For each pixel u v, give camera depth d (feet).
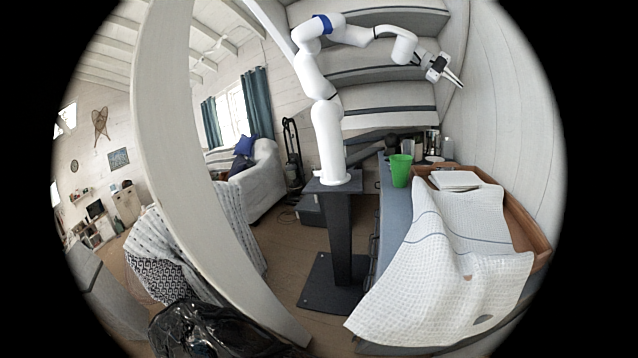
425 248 0.598
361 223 4.688
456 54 0.933
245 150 6.364
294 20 1.408
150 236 1.077
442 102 1.889
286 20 1.424
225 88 7.102
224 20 3.946
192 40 4.479
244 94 6.578
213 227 0.636
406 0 0.720
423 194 0.975
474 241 0.516
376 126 2.852
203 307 0.891
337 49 2.009
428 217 0.745
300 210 4.936
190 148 0.541
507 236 0.348
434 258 0.496
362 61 1.953
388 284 0.570
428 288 0.389
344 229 2.044
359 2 0.995
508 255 0.217
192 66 6.553
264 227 5.374
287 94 6.212
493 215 0.576
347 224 1.996
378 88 2.630
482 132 1.036
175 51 0.357
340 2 1.077
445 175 1.238
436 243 0.548
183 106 0.482
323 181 1.891
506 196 0.552
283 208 6.570
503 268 0.173
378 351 0.802
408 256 0.682
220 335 0.604
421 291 0.417
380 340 0.317
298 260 3.676
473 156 1.325
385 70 1.868
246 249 2.862
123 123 5.592
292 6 1.293
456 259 0.452
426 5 0.630
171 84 0.401
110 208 4.600
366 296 0.547
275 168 6.427
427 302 0.333
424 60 1.112
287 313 1.129
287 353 0.657
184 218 0.502
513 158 0.523
